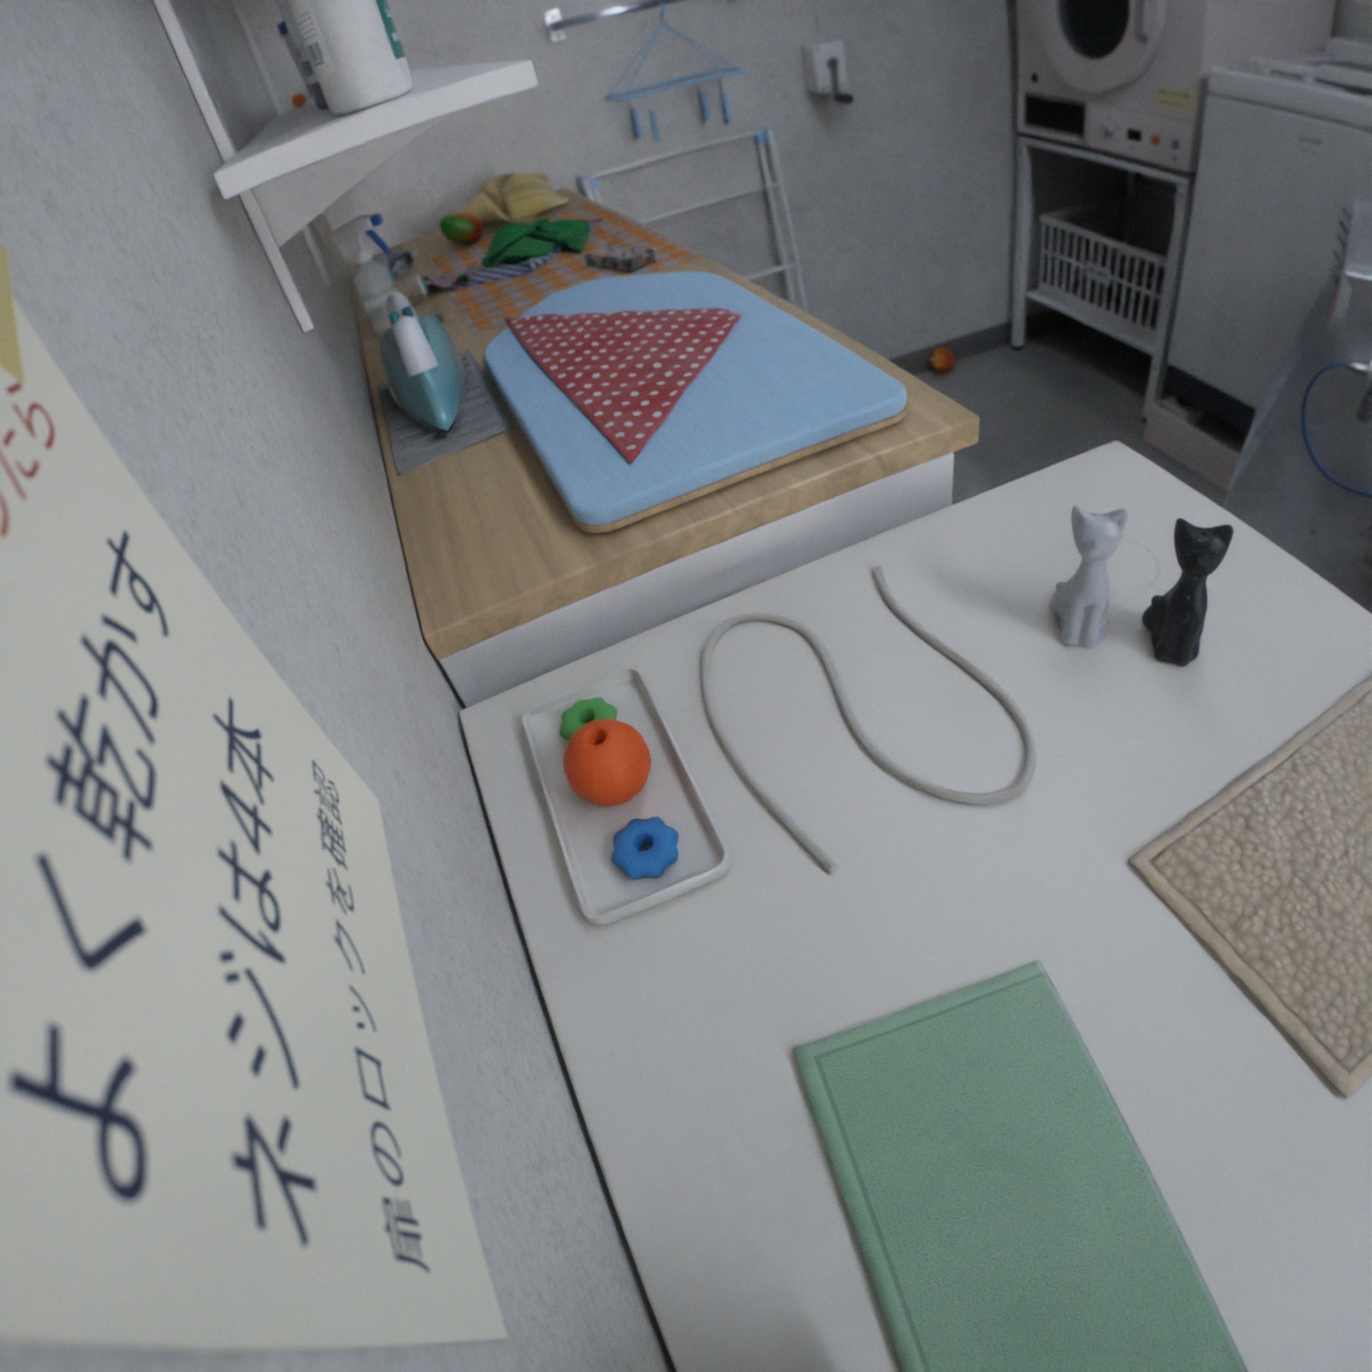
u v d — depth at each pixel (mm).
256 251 545
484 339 1091
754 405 736
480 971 373
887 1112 382
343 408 725
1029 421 2168
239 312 418
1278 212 1343
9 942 97
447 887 385
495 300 1205
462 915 389
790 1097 403
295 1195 138
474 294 1254
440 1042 271
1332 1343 258
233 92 722
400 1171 188
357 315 1339
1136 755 495
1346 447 1011
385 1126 193
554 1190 313
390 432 929
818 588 665
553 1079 414
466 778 582
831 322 2243
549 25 1478
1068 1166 343
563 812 558
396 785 374
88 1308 78
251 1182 127
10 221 167
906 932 452
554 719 620
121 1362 79
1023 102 1884
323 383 654
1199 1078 357
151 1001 125
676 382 792
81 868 122
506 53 1493
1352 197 1174
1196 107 1430
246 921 174
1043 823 479
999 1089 377
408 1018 248
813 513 715
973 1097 377
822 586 666
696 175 1826
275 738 241
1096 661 554
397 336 844
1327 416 1004
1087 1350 286
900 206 2059
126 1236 91
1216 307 1615
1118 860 450
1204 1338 276
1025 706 542
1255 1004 373
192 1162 114
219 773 192
